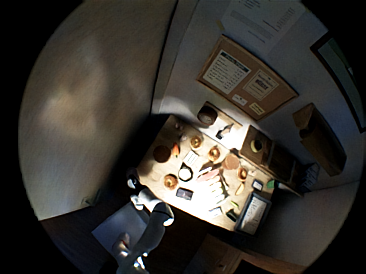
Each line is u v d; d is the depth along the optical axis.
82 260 1.147
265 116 0.749
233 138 1.104
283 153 0.865
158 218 0.537
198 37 0.567
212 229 1.833
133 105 0.815
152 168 1.033
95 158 0.638
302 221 1.020
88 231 1.356
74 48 0.201
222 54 0.581
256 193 1.205
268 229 1.363
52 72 0.179
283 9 0.294
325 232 0.695
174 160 1.093
